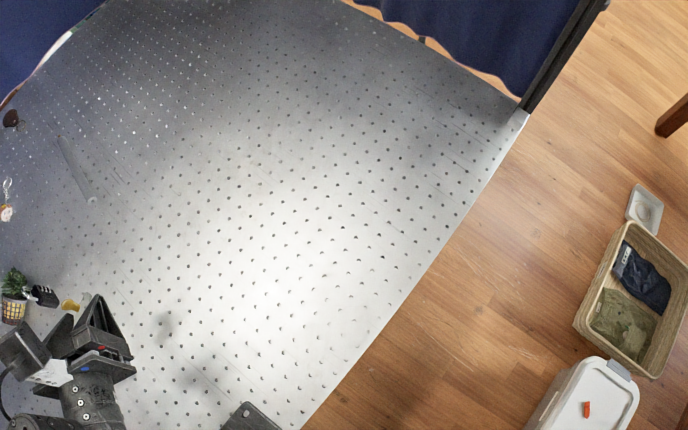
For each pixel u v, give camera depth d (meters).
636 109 1.486
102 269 0.580
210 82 0.697
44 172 0.646
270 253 0.587
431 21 0.678
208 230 0.600
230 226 0.602
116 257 0.587
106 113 0.685
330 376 0.526
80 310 0.378
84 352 0.314
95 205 0.620
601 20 1.679
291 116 0.665
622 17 1.698
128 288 0.570
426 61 0.701
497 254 1.285
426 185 0.618
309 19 0.744
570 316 1.203
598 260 1.265
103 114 0.685
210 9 0.768
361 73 0.693
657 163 1.393
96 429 0.269
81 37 0.770
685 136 1.441
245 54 0.717
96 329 0.325
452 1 0.599
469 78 0.688
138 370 0.526
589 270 1.254
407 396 1.141
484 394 1.133
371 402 1.138
